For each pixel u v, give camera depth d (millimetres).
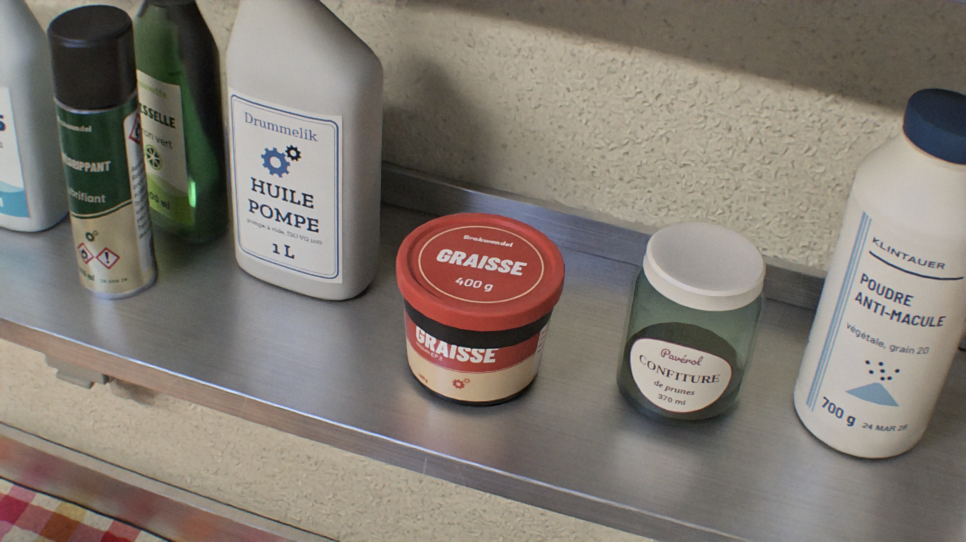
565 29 807
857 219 671
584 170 866
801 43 758
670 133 827
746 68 781
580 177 870
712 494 712
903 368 692
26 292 812
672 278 702
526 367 751
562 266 740
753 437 752
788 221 836
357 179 772
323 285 818
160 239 870
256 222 808
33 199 846
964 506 712
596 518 713
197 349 780
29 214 853
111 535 1239
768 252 856
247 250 828
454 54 845
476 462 721
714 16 768
